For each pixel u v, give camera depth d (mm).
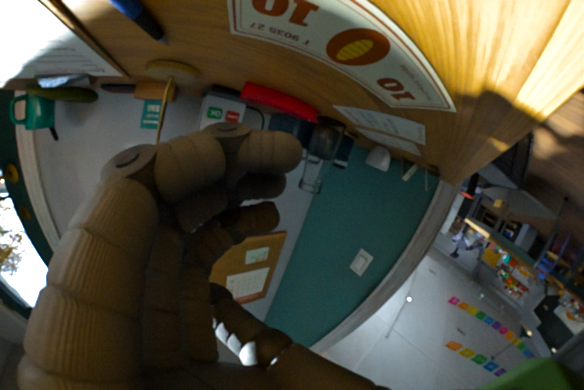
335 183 733
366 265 588
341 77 102
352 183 662
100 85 96
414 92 70
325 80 118
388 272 512
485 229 862
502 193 766
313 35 55
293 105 209
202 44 71
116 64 55
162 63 87
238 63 113
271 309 1206
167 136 336
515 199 559
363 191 621
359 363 992
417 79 55
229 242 60
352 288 634
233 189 54
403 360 936
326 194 775
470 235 3562
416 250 426
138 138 277
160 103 208
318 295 794
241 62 110
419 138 150
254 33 60
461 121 62
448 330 1212
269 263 873
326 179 775
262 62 107
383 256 538
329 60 79
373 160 358
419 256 413
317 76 115
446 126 84
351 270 648
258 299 996
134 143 274
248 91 179
